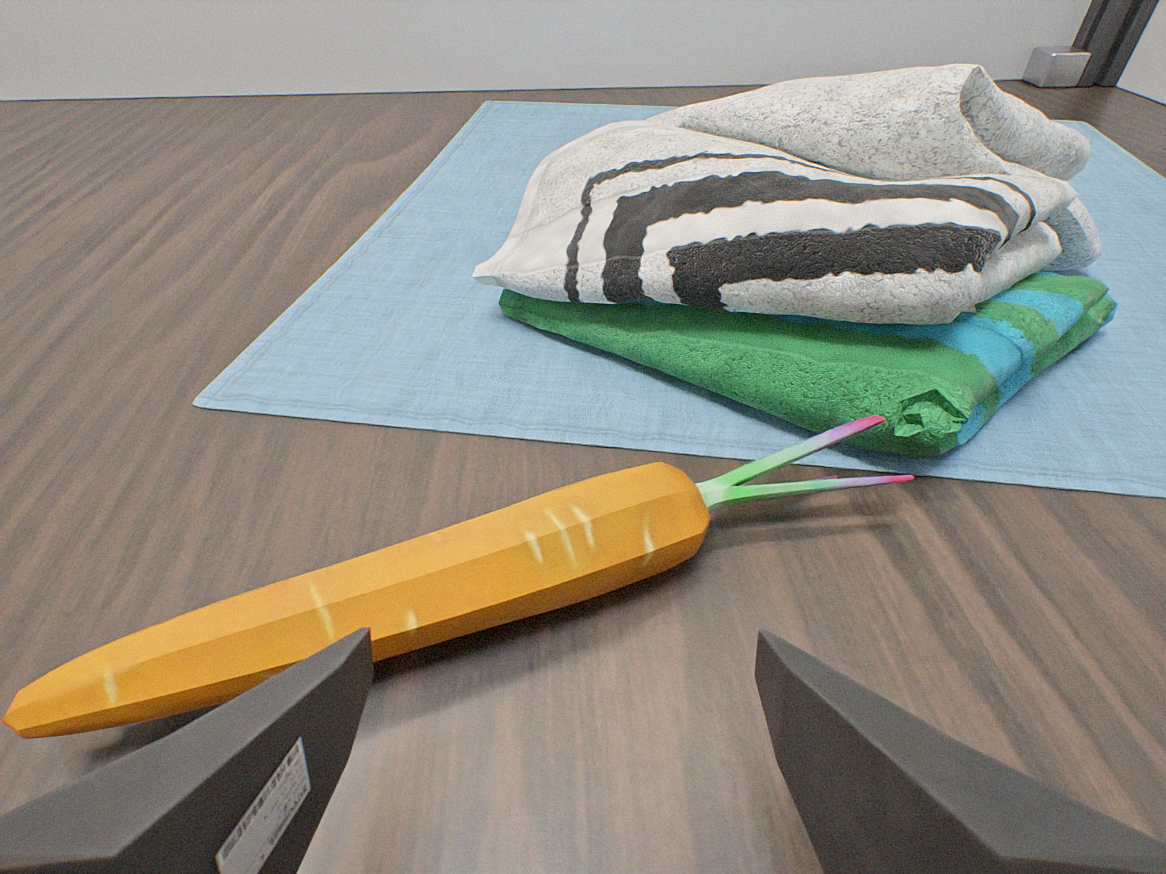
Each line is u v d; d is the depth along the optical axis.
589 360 0.247
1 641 0.159
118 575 0.174
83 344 0.257
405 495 0.195
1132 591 0.169
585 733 0.142
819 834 0.094
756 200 0.198
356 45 0.512
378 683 0.151
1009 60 0.554
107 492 0.197
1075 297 0.217
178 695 0.128
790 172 0.204
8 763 0.137
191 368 0.245
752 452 0.208
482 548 0.145
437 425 0.218
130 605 0.167
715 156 0.220
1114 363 0.245
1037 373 0.227
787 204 0.193
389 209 0.354
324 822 0.129
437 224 0.340
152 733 0.142
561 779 0.135
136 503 0.193
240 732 0.082
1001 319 0.199
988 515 0.189
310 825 0.095
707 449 0.209
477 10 0.502
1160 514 0.189
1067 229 0.269
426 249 0.318
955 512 0.190
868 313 0.185
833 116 0.236
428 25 0.506
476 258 0.310
